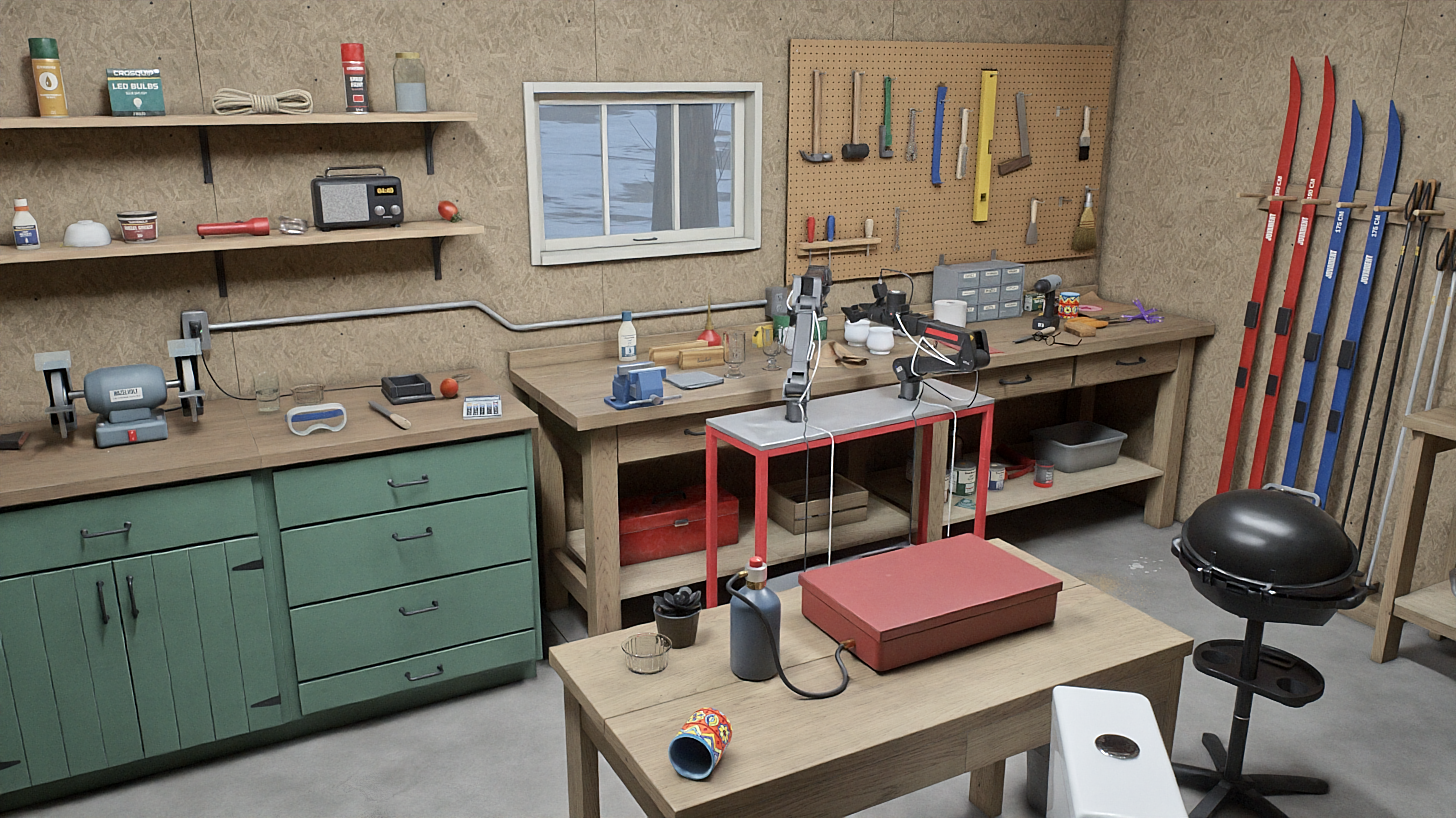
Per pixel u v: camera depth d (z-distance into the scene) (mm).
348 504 3032
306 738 3224
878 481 4545
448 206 3482
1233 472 4536
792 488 4207
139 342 3242
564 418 3346
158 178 3159
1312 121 4038
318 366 3500
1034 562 2642
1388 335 3895
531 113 3608
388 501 3084
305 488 2966
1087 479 4567
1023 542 4596
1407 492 3479
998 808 2875
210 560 2896
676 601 2259
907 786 1983
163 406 3300
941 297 4521
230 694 3009
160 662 2900
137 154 3120
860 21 4117
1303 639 3796
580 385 3585
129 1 3020
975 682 2113
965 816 2881
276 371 3444
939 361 3375
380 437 3012
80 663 2807
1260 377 4367
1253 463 4316
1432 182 3654
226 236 3185
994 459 4810
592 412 3288
